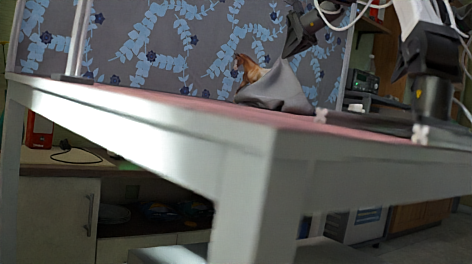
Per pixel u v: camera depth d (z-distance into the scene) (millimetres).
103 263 1355
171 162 364
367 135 417
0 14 1310
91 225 1260
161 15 1245
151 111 375
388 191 398
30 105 760
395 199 412
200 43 1359
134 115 400
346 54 1866
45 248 1203
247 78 1293
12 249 1009
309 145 288
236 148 303
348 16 1843
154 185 1883
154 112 371
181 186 1987
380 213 2545
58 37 1050
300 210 312
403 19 679
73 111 561
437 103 589
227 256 304
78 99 522
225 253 306
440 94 588
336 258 1626
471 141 550
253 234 286
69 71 648
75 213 1258
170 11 1262
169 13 1262
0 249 986
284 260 311
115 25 1154
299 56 1677
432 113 588
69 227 1250
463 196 4343
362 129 611
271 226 294
